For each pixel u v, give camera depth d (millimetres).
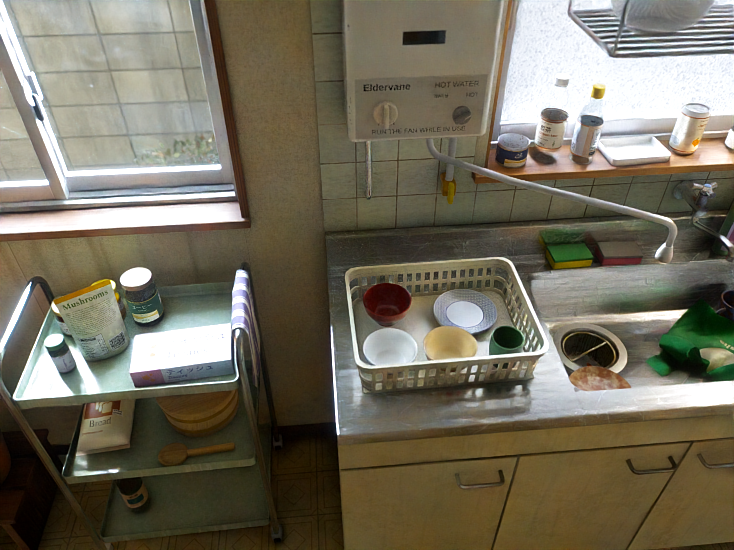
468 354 1322
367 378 1304
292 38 1227
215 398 1572
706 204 1605
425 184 1481
